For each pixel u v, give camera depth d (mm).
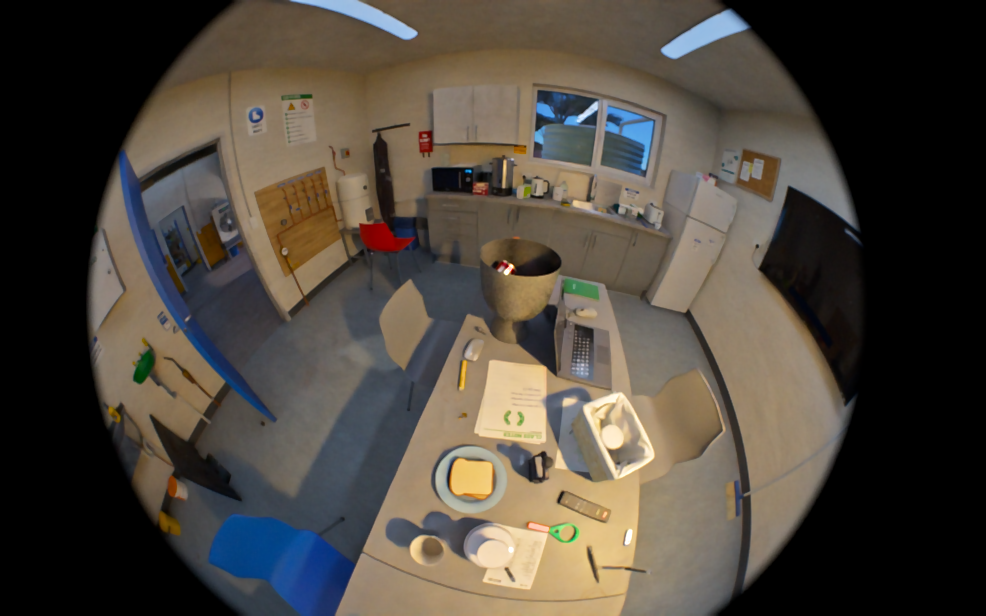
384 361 1687
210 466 588
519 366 825
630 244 1993
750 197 927
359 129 2213
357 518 793
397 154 2548
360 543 675
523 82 1662
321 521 716
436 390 746
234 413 1072
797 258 449
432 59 1614
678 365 1582
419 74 1769
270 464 887
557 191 2133
